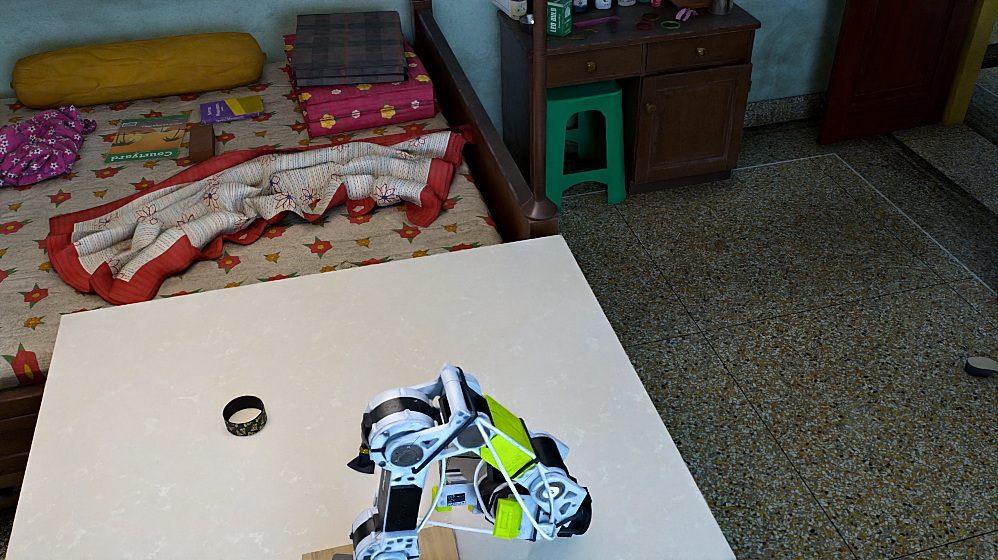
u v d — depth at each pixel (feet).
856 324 9.156
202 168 7.639
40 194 7.790
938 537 7.043
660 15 10.365
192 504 4.379
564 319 5.454
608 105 10.365
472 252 6.045
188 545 4.184
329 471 4.530
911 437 7.899
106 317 5.577
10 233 7.306
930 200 11.011
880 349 8.841
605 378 5.028
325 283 5.806
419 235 7.124
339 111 8.422
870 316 9.252
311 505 4.359
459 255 6.021
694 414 8.197
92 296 6.598
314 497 4.398
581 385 4.988
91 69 8.851
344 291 5.732
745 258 10.126
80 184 7.910
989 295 9.481
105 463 4.605
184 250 6.744
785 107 12.629
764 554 6.966
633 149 10.818
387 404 3.164
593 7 10.621
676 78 10.260
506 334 5.354
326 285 5.788
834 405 8.240
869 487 7.465
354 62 8.480
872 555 6.929
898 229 10.519
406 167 7.775
